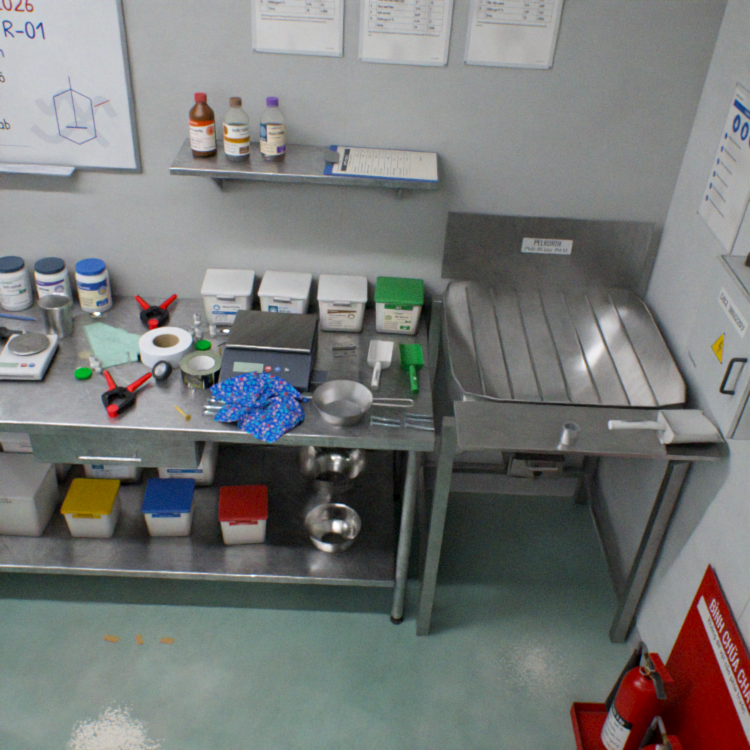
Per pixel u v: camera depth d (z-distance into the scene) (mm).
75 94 2416
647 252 2682
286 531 2828
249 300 2651
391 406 2406
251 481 3018
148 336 2532
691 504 2351
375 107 2448
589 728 2531
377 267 2761
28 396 2346
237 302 2643
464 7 2285
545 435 2110
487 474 3303
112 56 2353
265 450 3160
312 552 2758
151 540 2760
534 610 2889
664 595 2516
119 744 2407
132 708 2501
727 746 2026
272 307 2660
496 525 3212
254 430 2277
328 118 2467
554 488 3347
